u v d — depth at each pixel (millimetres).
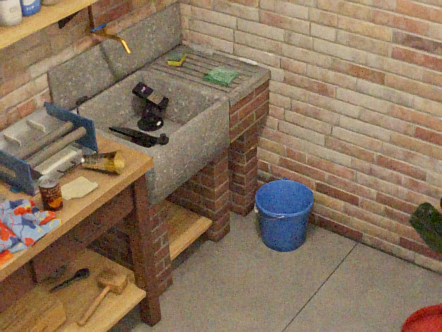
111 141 2985
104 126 3465
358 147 3502
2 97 2983
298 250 3749
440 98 3106
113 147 2948
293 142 3733
